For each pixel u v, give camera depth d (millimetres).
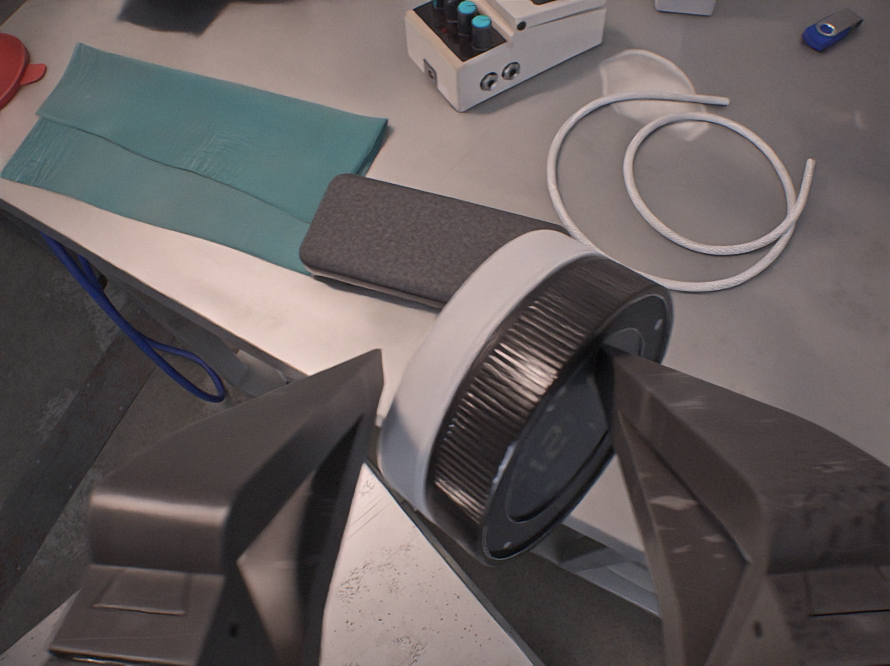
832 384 334
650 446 120
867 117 405
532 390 120
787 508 67
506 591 1110
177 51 479
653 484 114
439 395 129
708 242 375
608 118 417
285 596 103
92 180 431
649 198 390
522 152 410
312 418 101
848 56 429
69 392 1328
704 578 99
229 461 83
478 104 429
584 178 399
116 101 460
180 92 449
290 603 102
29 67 488
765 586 67
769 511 67
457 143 417
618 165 401
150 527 73
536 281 132
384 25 469
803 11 450
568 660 1054
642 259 373
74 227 417
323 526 112
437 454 131
